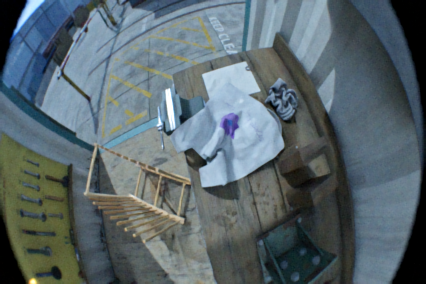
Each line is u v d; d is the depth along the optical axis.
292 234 0.366
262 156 0.433
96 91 2.029
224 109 0.530
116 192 1.412
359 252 0.188
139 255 1.178
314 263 0.206
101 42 2.786
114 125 1.693
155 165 1.453
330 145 0.393
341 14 0.161
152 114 1.644
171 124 0.401
